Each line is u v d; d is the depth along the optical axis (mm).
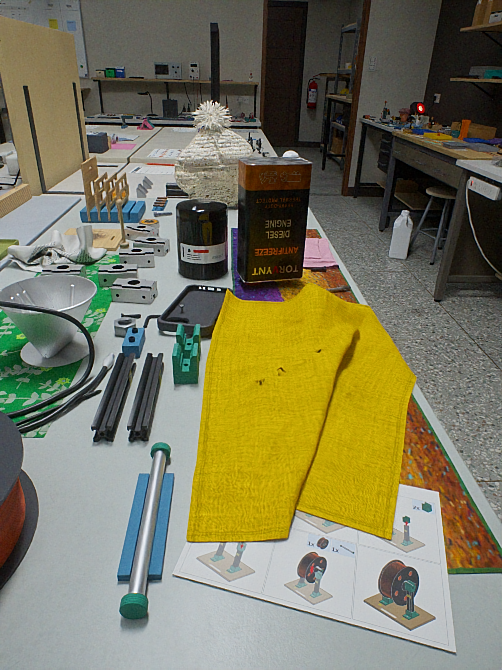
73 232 1048
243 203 747
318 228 1157
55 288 638
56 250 887
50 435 480
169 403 532
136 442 475
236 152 1197
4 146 2181
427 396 1876
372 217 4246
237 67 4343
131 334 632
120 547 370
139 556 347
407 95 4523
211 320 670
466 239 2644
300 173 729
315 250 982
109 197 1230
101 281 803
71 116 1746
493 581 354
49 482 426
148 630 316
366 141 4708
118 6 4079
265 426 487
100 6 4073
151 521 375
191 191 1244
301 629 319
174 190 1443
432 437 493
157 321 667
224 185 1241
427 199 4185
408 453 471
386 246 3528
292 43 7454
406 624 322
